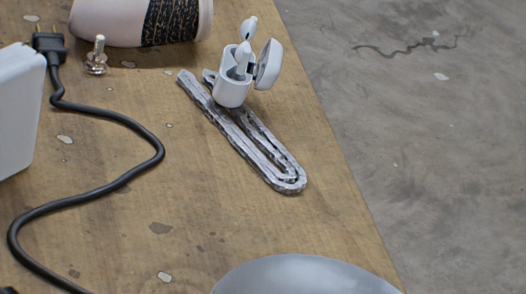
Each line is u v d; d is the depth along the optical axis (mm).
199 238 994
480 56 2821
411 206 2372
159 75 1148
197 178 1049
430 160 2493
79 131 1065
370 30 2815
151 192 1024
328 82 2629
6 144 977
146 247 975
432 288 2212
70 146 1048
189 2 1154
